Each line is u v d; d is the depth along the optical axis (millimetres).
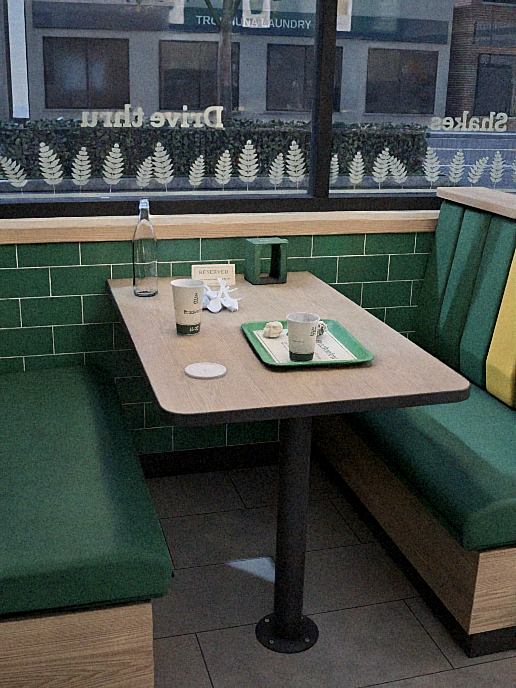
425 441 2176
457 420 2325
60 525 1724
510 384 2402
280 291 2552
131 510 1794
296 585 2026
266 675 1951
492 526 1868
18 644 1623
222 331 2130
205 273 2596
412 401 1733
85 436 2152
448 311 2758
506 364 2415
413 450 2161
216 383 1763
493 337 2492
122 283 2604
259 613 2185
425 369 1883
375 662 2004
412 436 2220
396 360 1939
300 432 1891
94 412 2305
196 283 2115
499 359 2452
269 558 2443
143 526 1746
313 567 2402
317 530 2604
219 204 2738
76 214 2618
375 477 2464
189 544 2506
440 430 2247
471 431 2253
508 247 2458
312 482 2919
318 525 2634
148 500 1888
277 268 2717
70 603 1624
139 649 1706
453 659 2019
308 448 1921
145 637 1701
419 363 1922
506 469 2028
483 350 2541
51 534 1690
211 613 2179
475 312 2600
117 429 2231
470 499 1900
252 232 2729
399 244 2905
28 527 1717
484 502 1872
